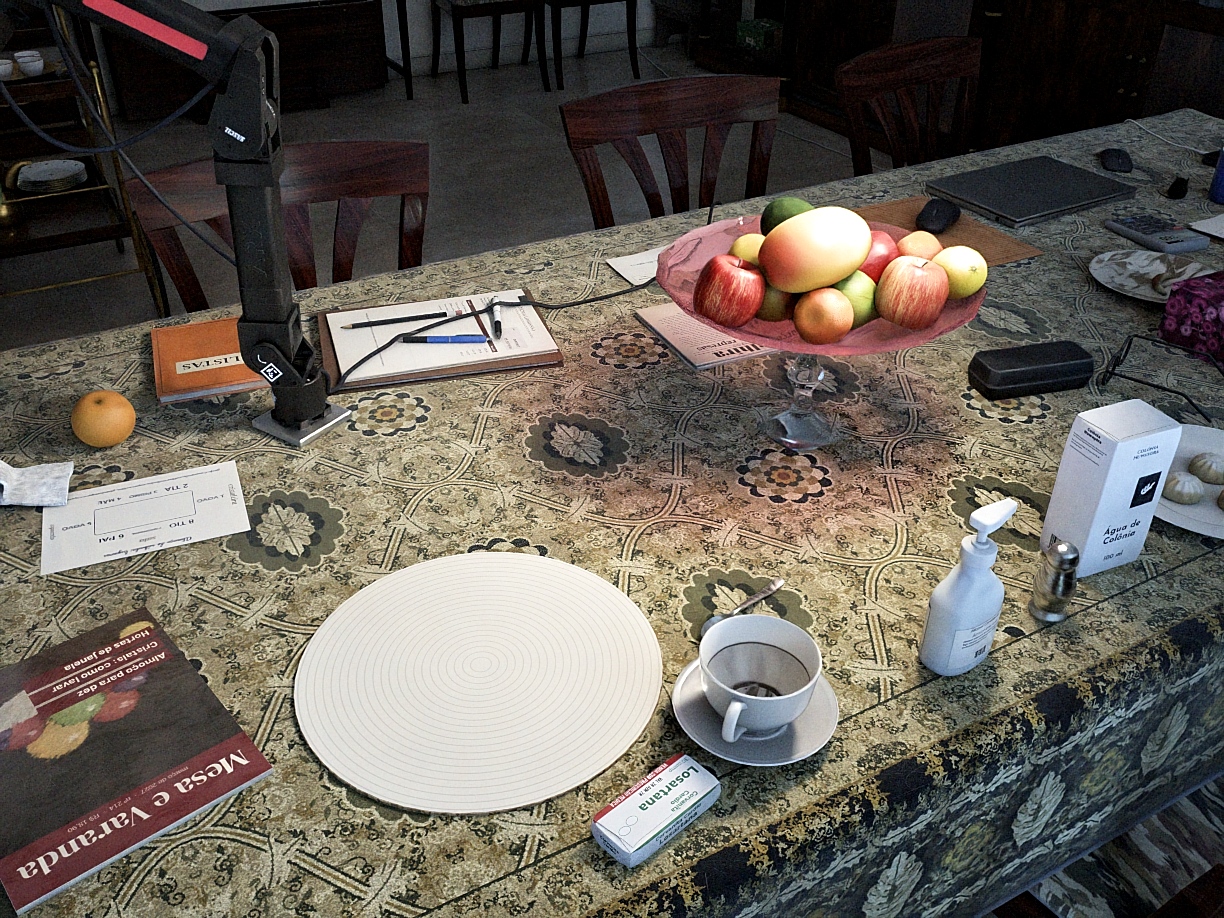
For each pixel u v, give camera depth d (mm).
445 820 884
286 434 1347
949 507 1246
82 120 5030
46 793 896
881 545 1187
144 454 1328
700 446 1348
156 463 1311
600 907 813
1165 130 2442
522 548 1179
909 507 1245
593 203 2185
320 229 3946
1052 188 2065
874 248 1258
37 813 880
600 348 1563
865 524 1218
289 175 1863
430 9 5594
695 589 1124
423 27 5620
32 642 1053
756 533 1203
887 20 4498
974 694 999
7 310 3382
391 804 894
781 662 984
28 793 896
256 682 1011
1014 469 1311
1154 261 1794
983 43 4058
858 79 2402
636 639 1056
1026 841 1080
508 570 1142
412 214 1933
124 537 1189
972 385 1473
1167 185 2144
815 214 1167
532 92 5463
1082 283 1758
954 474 1301
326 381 1398
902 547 1184
